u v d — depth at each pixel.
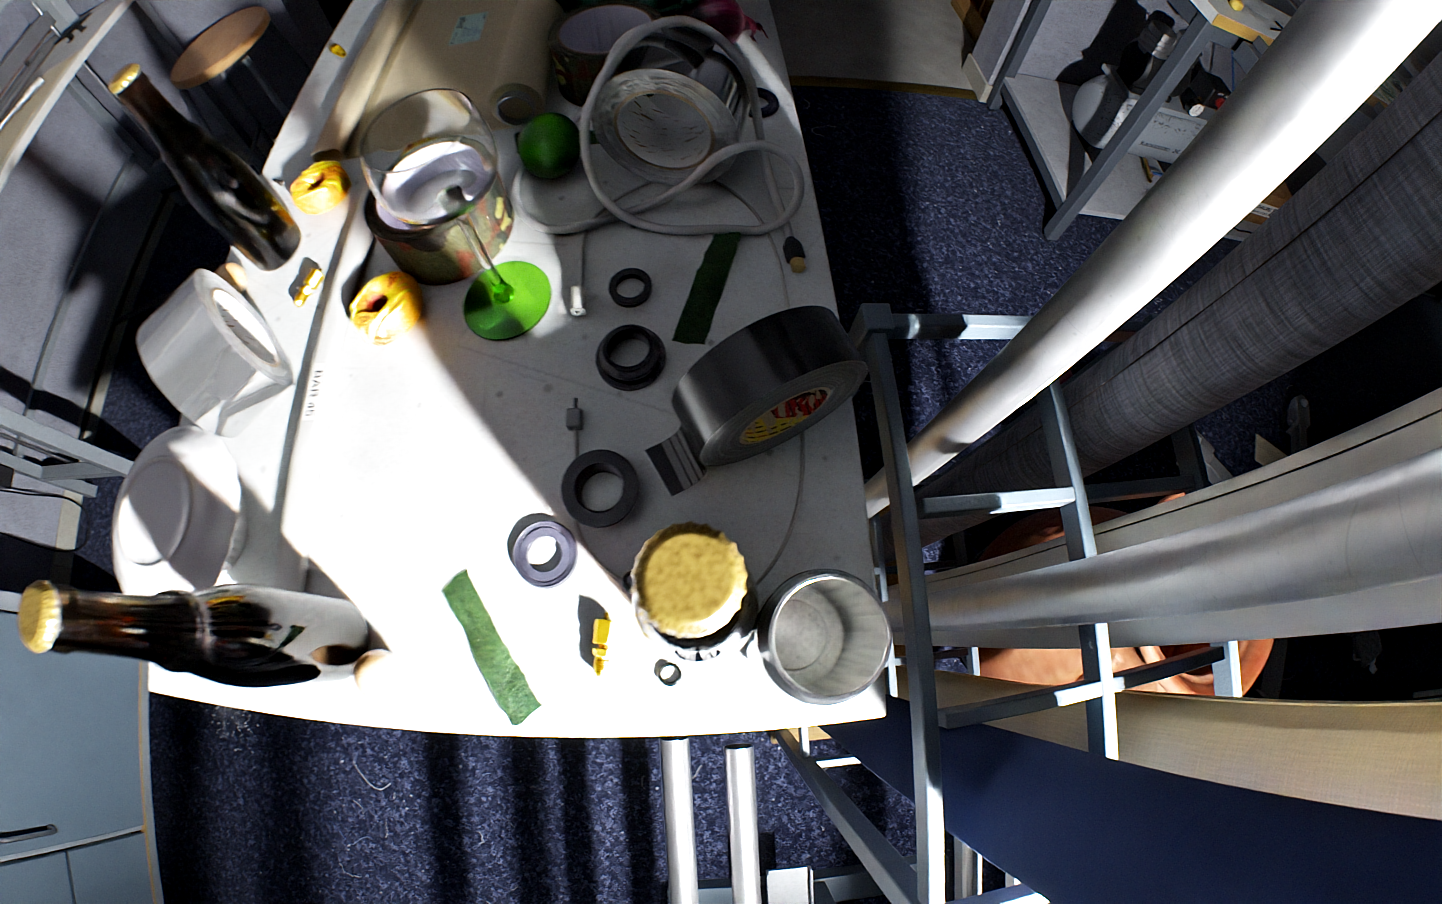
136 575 0.289
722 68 0.365
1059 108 1.478
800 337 0.289
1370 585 0.106
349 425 0.397
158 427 1.318
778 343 0.287
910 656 0.367
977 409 0.387
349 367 0.411
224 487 0.321
